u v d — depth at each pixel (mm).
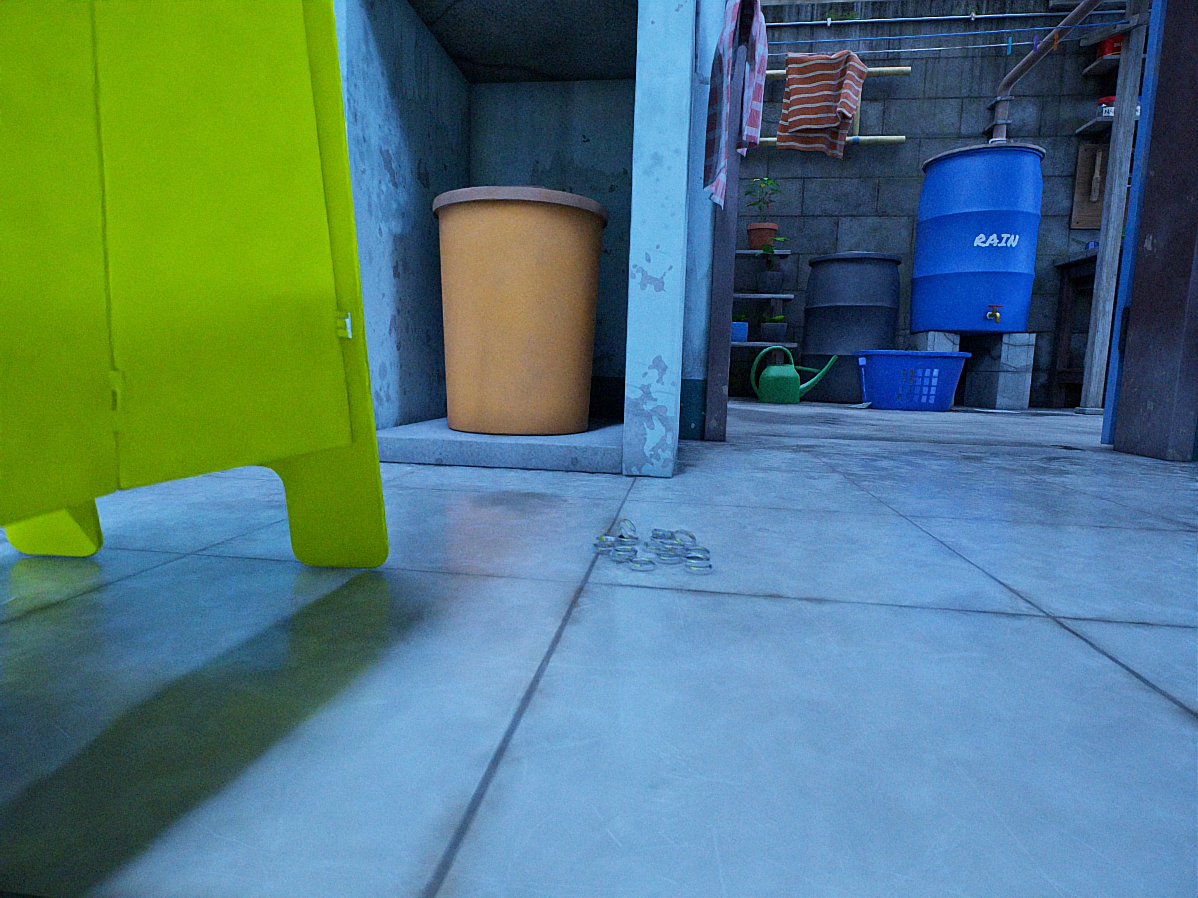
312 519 467
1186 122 1292
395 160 1079
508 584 454
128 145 267
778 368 3247
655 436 915
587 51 1256
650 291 894
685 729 277
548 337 1017
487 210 979
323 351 405
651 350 903
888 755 263
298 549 474
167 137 285
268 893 186
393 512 661
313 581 448
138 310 275
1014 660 355
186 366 302
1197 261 1258
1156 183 1369
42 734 260
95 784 231
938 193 3325
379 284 1043
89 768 240
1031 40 3584
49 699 286
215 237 315
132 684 301
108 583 433
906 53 3674
